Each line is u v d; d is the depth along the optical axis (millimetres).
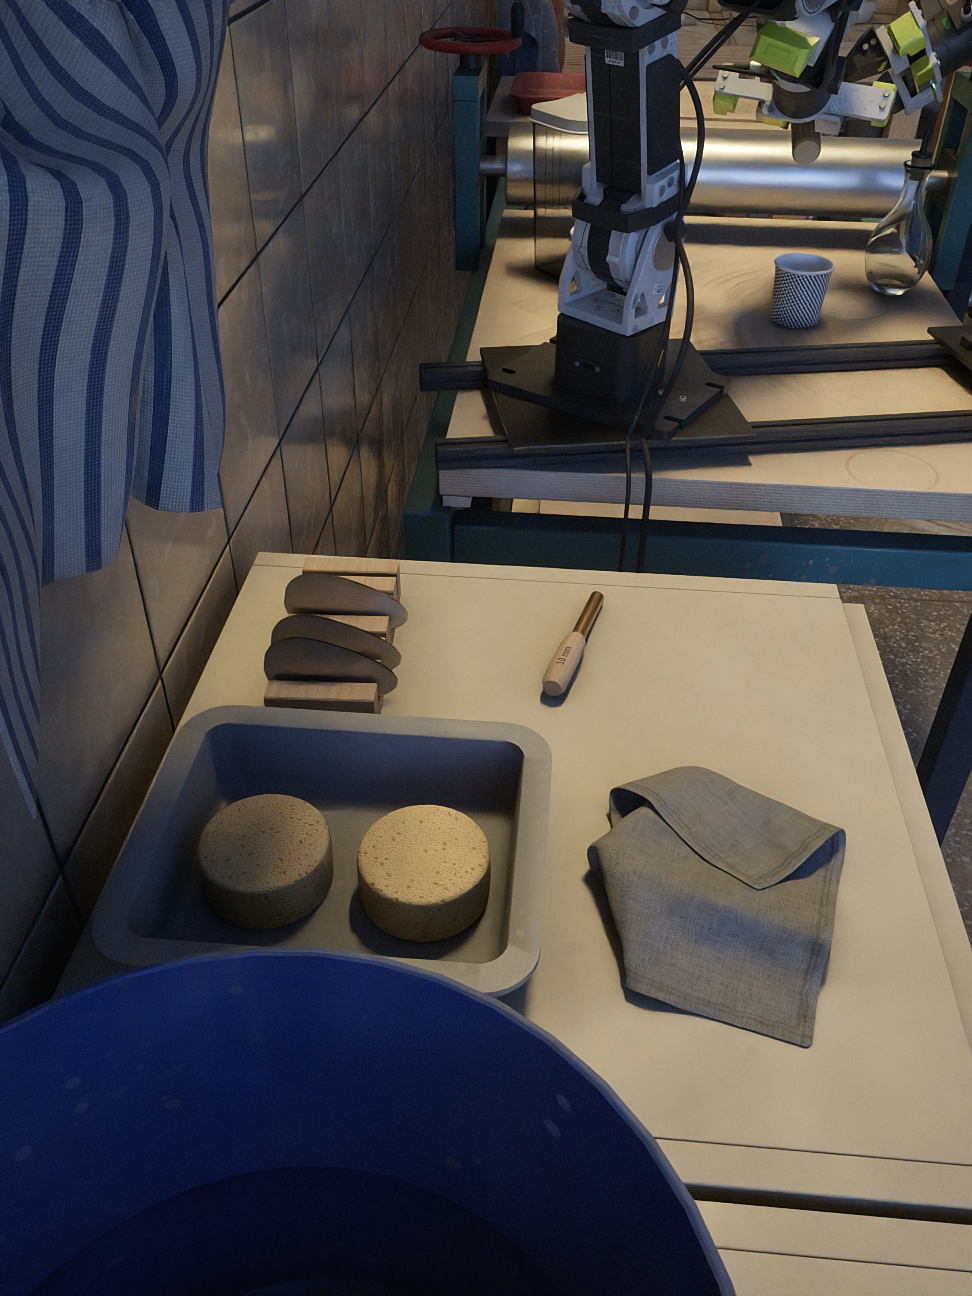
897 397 1020
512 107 2039
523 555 961
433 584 772
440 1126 321
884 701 692
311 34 919
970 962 537
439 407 1084
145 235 322
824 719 663
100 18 336
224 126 715
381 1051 311
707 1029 495
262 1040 312
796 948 514
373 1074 318
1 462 312
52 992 538
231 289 755
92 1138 309
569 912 546
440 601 755
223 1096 323
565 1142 285
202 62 410
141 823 530
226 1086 321
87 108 328
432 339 1812
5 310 299
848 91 1011
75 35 331
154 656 647
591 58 806
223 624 778
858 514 902
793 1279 412
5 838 482
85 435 352
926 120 3827
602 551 951
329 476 1094
